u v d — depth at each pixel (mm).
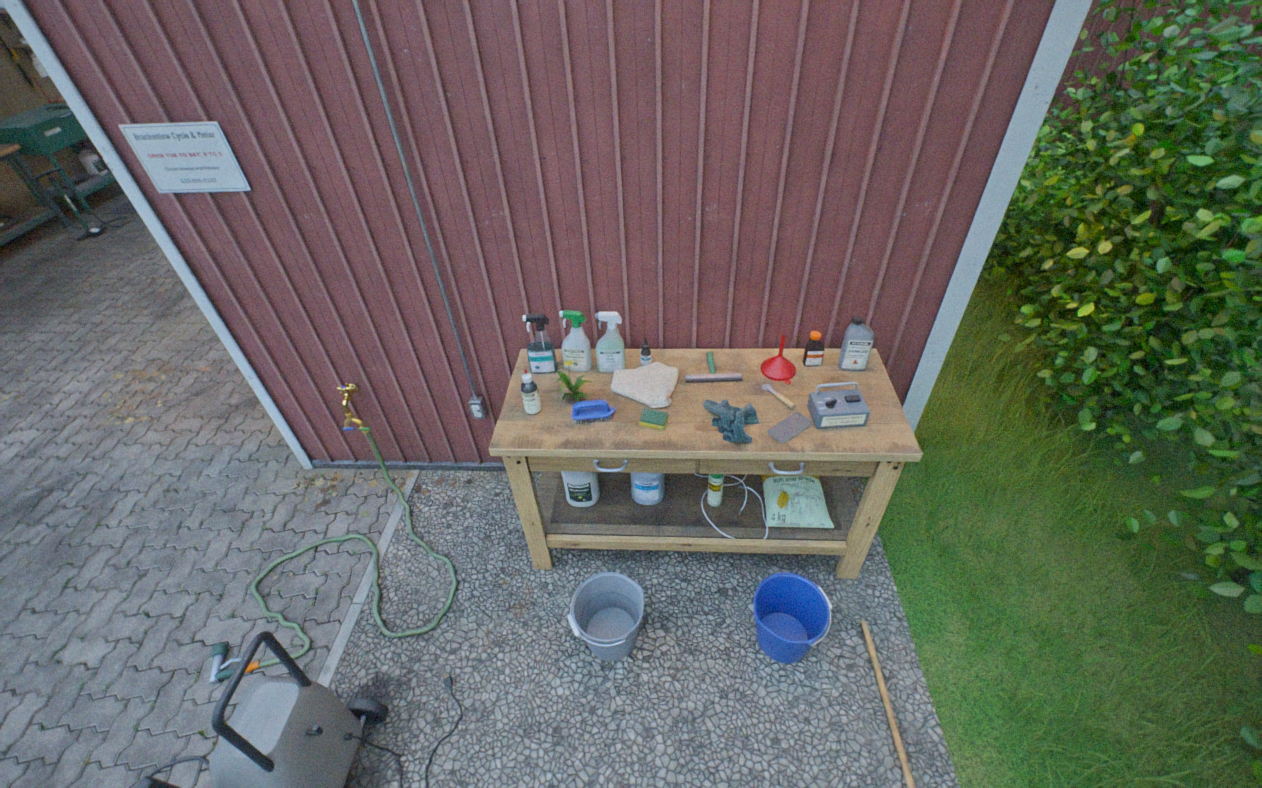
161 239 2229
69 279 4963
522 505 2285
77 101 1896
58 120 5672
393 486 2917
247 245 2255
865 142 1857
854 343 2150
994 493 2762
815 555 2595
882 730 2052
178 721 2191
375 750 2084
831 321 2304
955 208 1982
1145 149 2593
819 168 1921
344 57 1769
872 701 2128
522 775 2005
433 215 2103
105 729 2188
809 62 1715
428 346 2544
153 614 2533
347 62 1778
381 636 2411
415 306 2403
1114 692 2088
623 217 2064
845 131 1838
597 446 2007
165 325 4321
